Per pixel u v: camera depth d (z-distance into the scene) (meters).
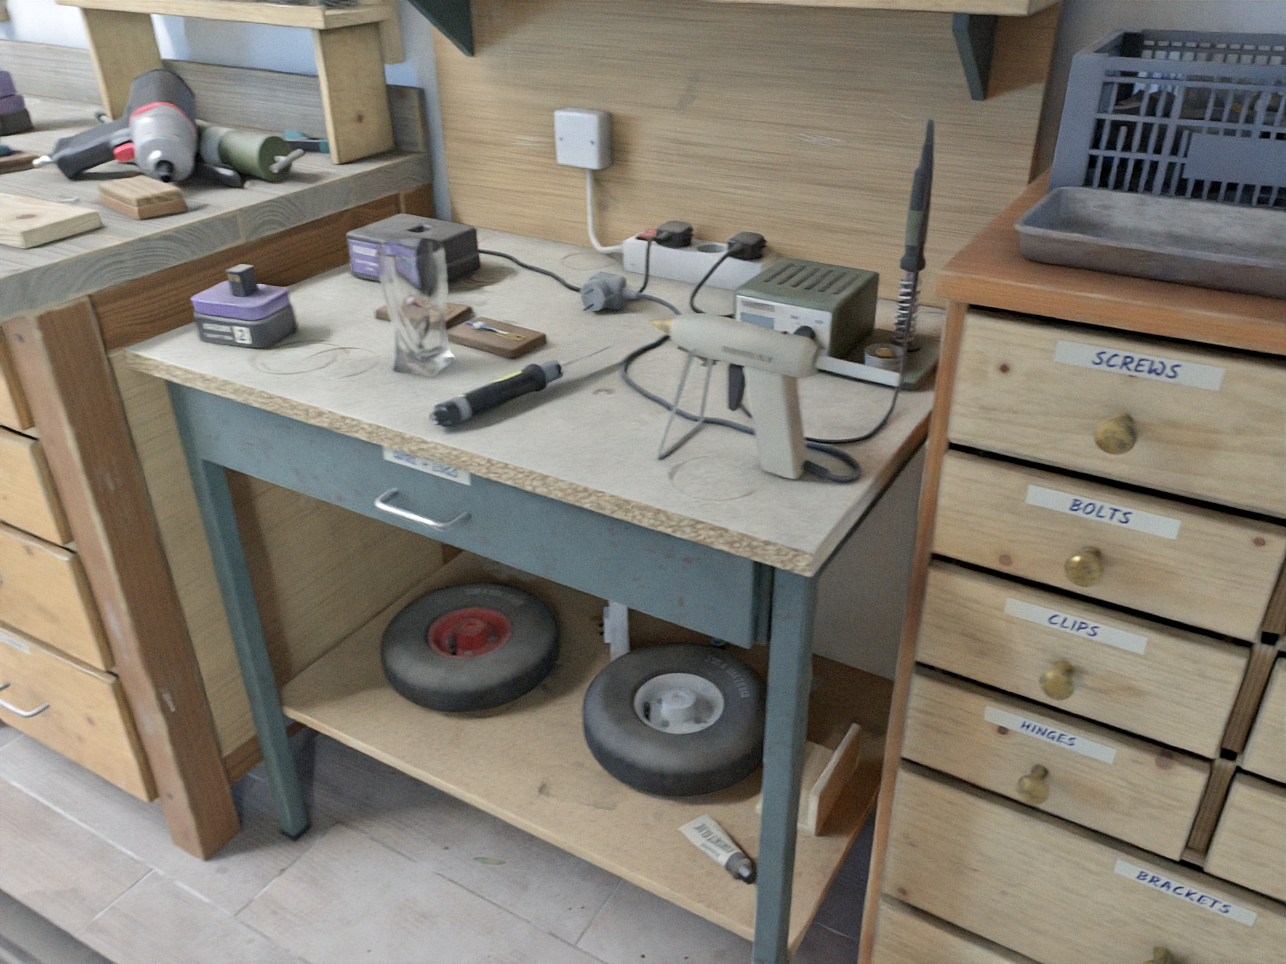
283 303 1.211
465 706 1.458
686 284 1.376
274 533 1.543
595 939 1.454
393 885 1.535
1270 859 0.883
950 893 1.086
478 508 1.042
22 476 1.297
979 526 0.885
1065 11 1.110
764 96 1.285
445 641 1.564
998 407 0.830
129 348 1.204
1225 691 0.838
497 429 1.021
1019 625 0.907
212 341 1.211
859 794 1.353
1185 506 0.799
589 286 1.273
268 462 1.191
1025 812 0.998
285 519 1.554
